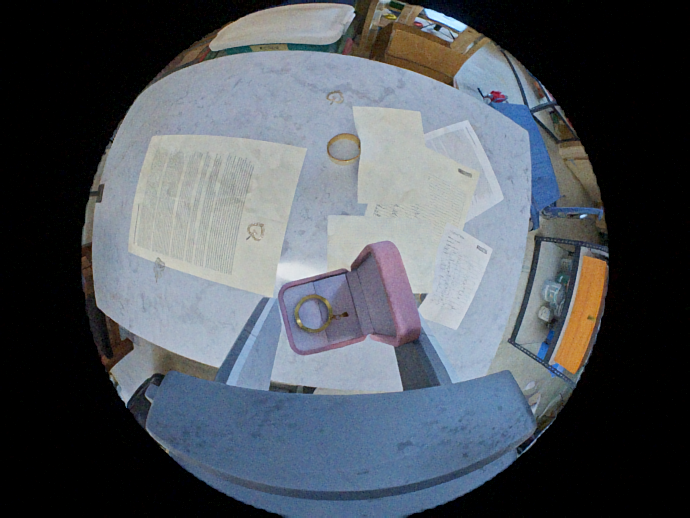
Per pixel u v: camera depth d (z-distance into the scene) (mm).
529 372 1557
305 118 368
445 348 464
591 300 697
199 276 391
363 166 380
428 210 412
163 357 1195
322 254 408
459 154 402
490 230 433
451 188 410
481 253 438
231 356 61
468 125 395
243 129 359
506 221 435
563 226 1356
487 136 402
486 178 415
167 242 374
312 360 437
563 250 1297
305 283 113
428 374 59
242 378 56
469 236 429
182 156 351
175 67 507
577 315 824
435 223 417
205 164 361
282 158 376
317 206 395
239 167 370
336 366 444
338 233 405
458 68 617
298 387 678
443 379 55
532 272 1314
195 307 399
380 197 401
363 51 1029
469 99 386
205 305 400
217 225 381
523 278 1360
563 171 1287
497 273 450
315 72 352
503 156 412
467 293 448
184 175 358
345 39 513
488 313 463
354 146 385
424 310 417
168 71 504
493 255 443
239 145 363
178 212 368
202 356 415
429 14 519
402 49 603
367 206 402
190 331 405
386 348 448
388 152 388
